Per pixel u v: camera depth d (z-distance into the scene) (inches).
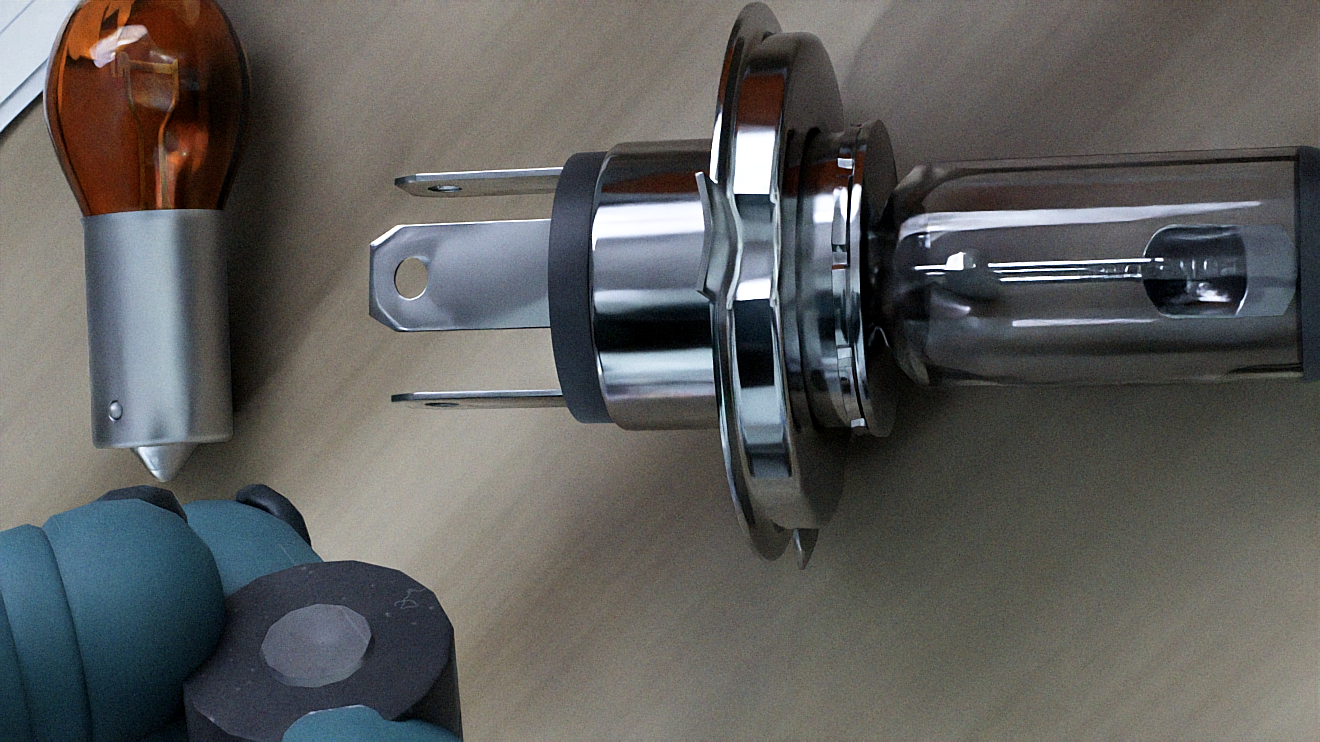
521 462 10.86
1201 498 9.40
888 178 9.45
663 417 9.32
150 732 7.77
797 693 10.14
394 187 11.29
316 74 11.55
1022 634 9.70
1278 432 9.28
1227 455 9.36
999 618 9.75
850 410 9.08
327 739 7.38
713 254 8.45
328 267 11.44
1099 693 9.53
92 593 7.54
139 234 11.12
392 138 11.32
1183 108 9.54
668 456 10.51
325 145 11.50
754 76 8.94
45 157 12.32
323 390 11.40
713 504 10.39
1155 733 9.42
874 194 9.16
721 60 10.53
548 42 10.95
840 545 10.10
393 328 9.39
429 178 9.61
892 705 9.94
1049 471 9.70
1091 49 9.74
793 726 10.14
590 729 10.59
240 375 11.63
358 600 7.94
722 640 10.33
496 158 11.04
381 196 11.32
